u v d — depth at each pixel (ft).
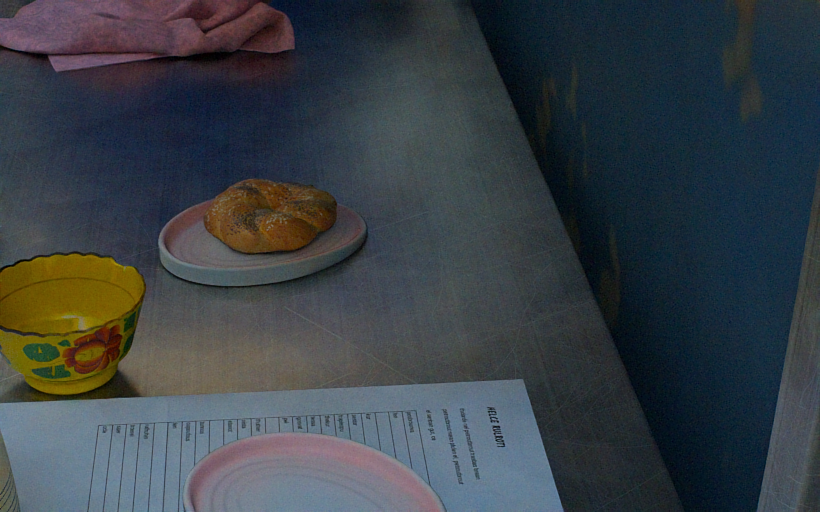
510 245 3.465
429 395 2.920
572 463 2.729
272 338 3.103
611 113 3.634
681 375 3.114
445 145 3.951
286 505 2.591
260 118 4.100
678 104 3.040
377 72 4.401
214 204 3.450
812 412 1.615
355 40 4.634
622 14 3.471
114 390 2.929
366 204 3.645
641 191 3.379
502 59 5.234
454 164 3.848
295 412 2.866
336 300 3.241
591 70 3.830
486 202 3.659
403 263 3.387
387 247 3.453
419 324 3.155
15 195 3.678
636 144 3.404
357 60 4.485
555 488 2.662
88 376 2.868
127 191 3.701
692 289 3.004
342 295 3.260
